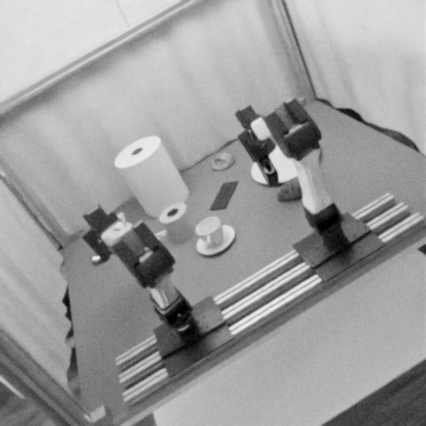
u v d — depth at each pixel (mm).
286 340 1997
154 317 1565
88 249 2056
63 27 1891
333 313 2002
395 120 1759
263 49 2111
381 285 2009
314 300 1357
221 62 2083
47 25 1871
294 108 1190
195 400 1958
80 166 2086
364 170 1691
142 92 2036
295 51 2106
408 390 1878
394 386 1913
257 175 1919
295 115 1189
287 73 2189
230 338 1319
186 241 1808
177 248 1798
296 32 2080
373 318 1905
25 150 1994
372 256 1372
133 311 1630
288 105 1194
